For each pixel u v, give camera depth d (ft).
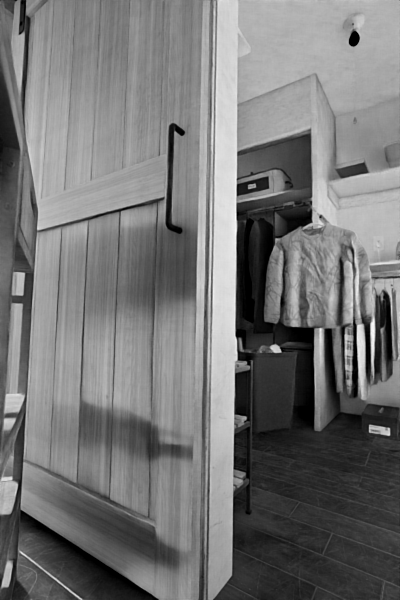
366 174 7.521
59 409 3.559
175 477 2.564
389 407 7.430
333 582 2.826
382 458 5.515
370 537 3.437
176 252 2.737
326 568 2.985
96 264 3.395
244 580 2.824
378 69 7.429
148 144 3.109
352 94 8.246
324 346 7.353
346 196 8.737
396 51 6.941
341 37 6.625
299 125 7.686
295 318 6.708
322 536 3.436
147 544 2.668
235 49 3.249
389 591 2.749
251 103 8.464
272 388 6.827
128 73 3.361
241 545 3.270
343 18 6.219
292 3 5.946
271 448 5.896
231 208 3.072
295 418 7.846
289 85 7.907
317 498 4.195
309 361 9.050
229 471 2.895
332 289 6.344
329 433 6.772
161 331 2.760
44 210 3.948
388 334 7.141
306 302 6.614
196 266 2.611
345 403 8.452
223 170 2.971
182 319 2.647
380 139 8.475
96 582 2.770
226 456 2.860
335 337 7.022
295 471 4.970
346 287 6.149
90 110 3.681
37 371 3.855
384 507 4.014
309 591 2.724
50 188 4.014
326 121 8.269
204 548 2.574
